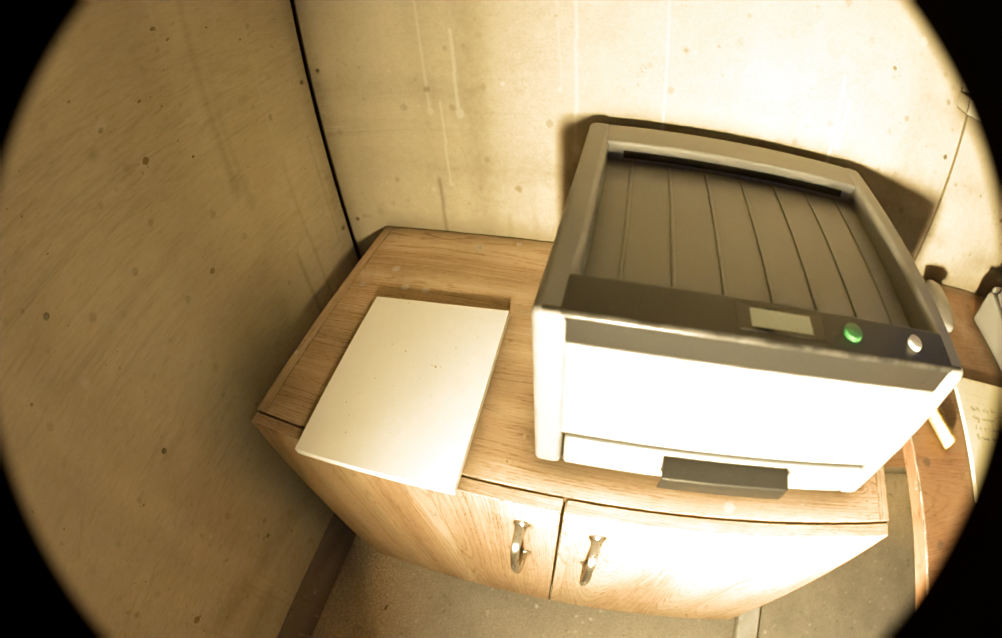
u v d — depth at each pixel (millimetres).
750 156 507
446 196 792
